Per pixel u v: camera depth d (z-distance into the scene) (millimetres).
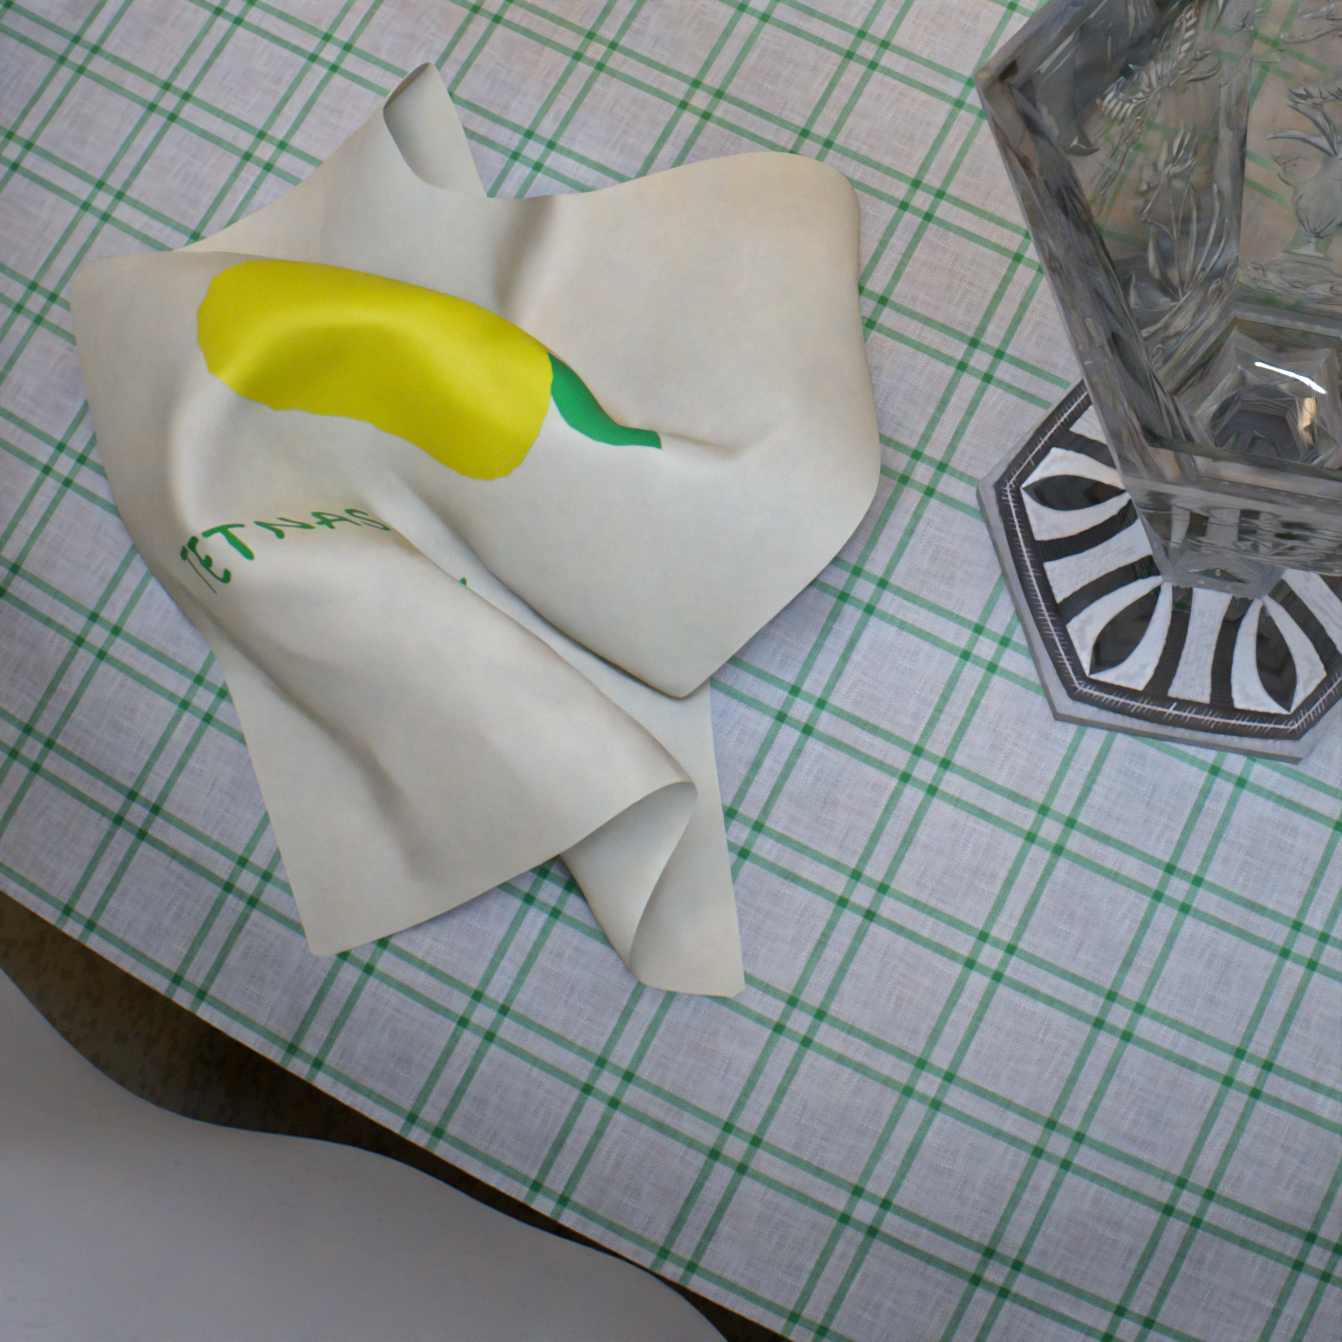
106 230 572
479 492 493
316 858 499
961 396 563
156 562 501
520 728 453
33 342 557
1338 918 507
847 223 563
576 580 492
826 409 505
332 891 496
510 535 494
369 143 530
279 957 491
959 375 566
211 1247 305
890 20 611
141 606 527
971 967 499
